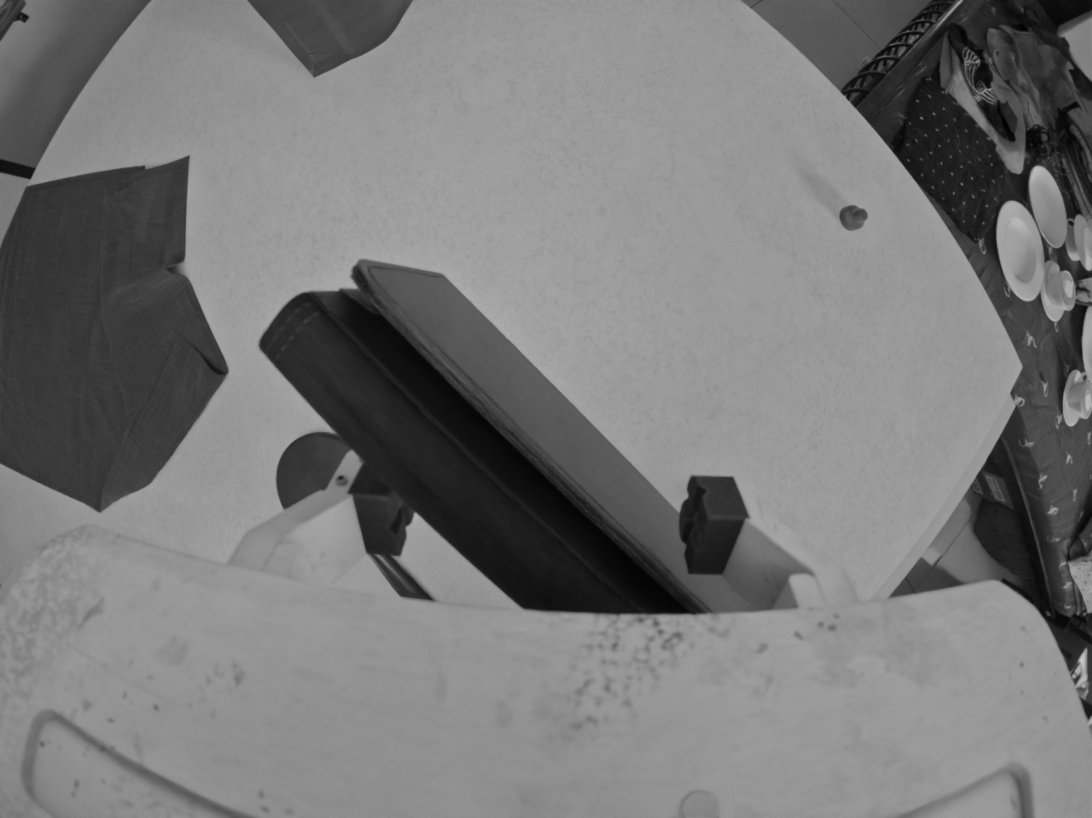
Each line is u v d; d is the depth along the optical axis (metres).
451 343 0.105
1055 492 0.841
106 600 0.054
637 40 0.423
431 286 0.136
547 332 0.463
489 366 0.118
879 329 0.474
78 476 0.461
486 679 0.056
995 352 0.485
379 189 0.437
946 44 0.660
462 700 0.053
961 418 0.494
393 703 0.052
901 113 0.707
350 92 0.420
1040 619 0.055
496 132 0.434
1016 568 1.176
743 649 0.060
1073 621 1.130
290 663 0.054
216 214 0.431
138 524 0.474
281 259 0.442
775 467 0.490
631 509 0.122
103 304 0.418
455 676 0.056
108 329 0.426
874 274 0.465
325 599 0.065
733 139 0.441
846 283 0.466
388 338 0.106
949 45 0.658
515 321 0.460
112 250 0.421
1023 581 1.417
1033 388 0.798
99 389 0.448
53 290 0.425
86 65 0.637
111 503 0.456
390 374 0.092
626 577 0.110
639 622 0.066
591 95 0.431
